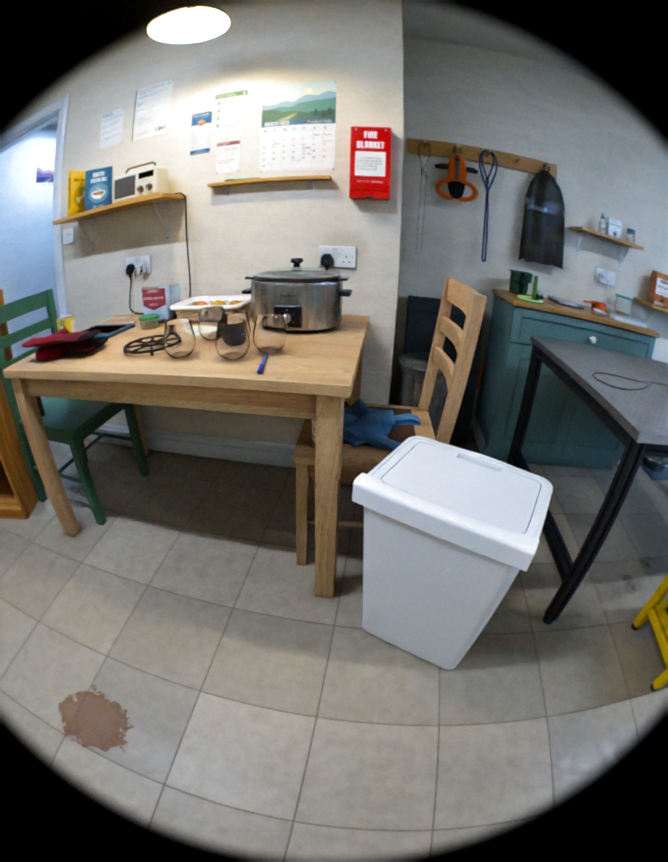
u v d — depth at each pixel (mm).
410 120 1556
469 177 1659
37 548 1262
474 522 715
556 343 1386
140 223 1469
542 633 1036
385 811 574
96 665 877
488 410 1961
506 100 1385
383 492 808
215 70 1094
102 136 1258
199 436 1927
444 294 1248
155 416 1927
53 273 2476
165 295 1376
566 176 1526
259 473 1864
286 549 1428
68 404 1450
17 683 715
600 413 928
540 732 716
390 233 1380
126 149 1295
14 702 650
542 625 1065
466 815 532
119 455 1945
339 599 1223
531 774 601
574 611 1093
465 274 1912
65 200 1427
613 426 857
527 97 1343
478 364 1985
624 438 798
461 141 1567
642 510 1548
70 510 1347
